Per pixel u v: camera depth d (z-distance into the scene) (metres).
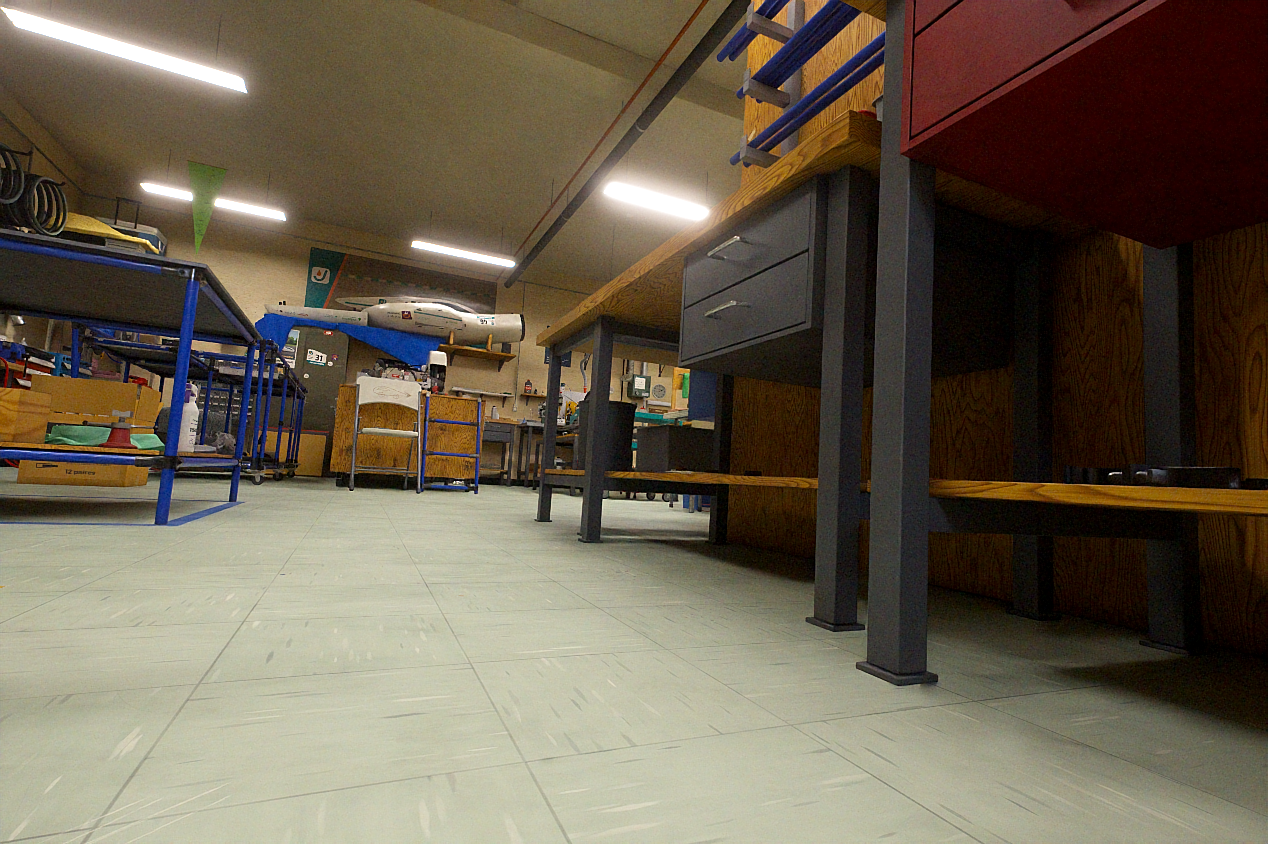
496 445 8.816
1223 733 0.577
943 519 0.708
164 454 1.687
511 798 0.376
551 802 0.374
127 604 0.796
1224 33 0.500
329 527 1.841
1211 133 0.629
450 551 1.465
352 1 3.878
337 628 0.733
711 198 6.650
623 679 0.608
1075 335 1.158
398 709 0.501
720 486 2.045
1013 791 0.429
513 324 8.344
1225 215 0.797
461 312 8.015
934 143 0.669
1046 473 1.103
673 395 6.573
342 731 0.456
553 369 2.591
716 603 1.024
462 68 4.774
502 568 1.255
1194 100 0.581
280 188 7.106
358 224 8.009
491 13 4.036
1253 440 0.920
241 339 2.664
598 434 1.871
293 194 7.241
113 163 6.793
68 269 1.837
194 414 2.229
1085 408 1.130
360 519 2.159
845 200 0.943
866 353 1.110
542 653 0.679
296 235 7.896
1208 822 0.408
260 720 0.468
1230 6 0.474
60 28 4.002
